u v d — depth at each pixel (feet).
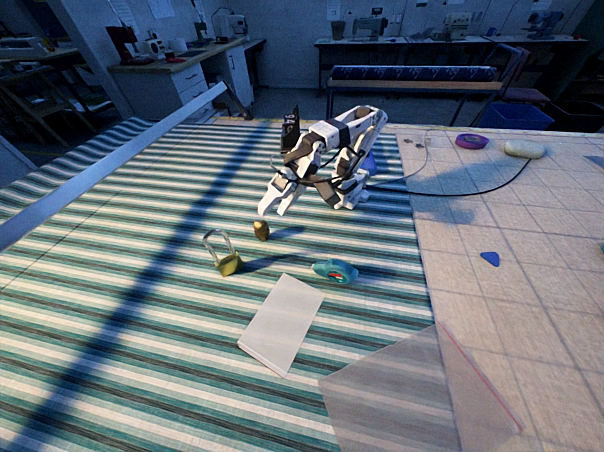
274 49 12.655
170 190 2.156
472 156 2.394
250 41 11.905
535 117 6.795
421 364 1.093
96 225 1.853
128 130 3.143
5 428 0.981
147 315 1.310
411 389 1.026
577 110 6.836
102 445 0.933
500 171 2.186
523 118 7.239
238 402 1.015
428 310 1.273
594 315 1.225
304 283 1.418
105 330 1.259
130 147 1.739
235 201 2.007
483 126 7.424
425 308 1.281
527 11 9.741
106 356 1.166
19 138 10.119
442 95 12.090
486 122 7.275
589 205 1.817
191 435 0.944
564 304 1.272
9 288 1.472
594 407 0.963
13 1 13.410
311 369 1.094
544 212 1.780
